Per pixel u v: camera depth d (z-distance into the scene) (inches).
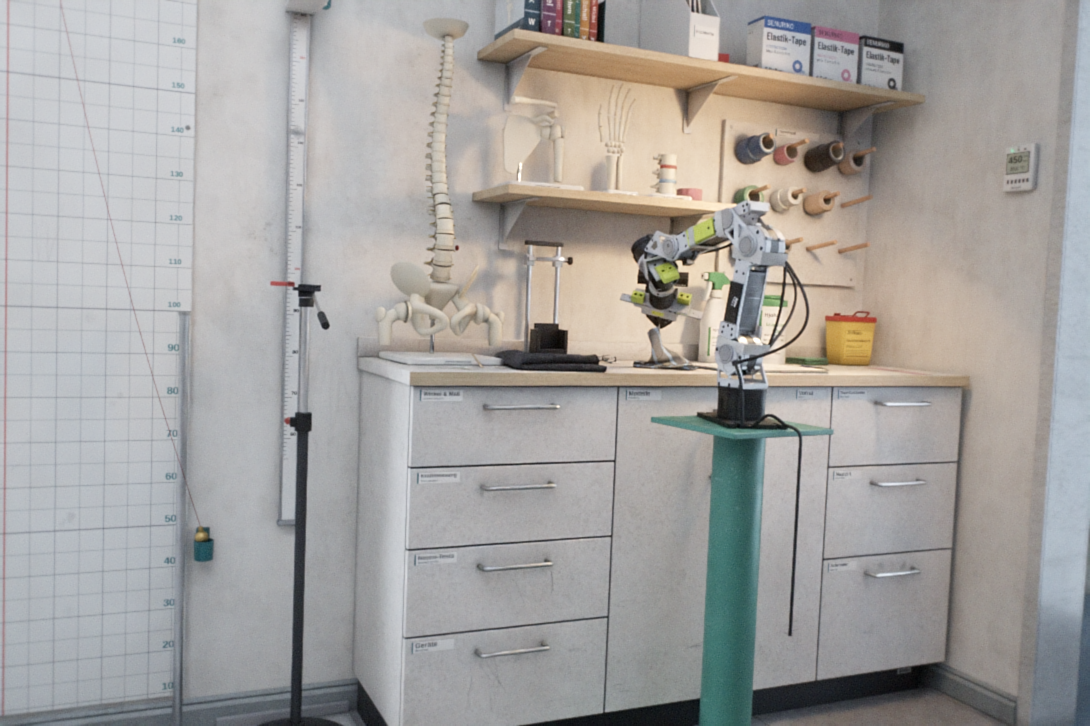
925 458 104.28
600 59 97.25
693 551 93.10
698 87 107.18
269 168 92.09
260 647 94.85
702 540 93.43
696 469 92.60
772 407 95.68
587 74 103.83
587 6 95.88
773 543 96.88
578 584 88.31
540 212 103.60
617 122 100.22
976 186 106.24
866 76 110.89
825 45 108.10
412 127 97.37
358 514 96.84
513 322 103.22
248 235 91.74
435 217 98.98
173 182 88.39
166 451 89.73
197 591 92.10
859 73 110.95
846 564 100.85
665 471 91.22
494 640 85.33
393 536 85.24
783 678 98.56
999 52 103.72
